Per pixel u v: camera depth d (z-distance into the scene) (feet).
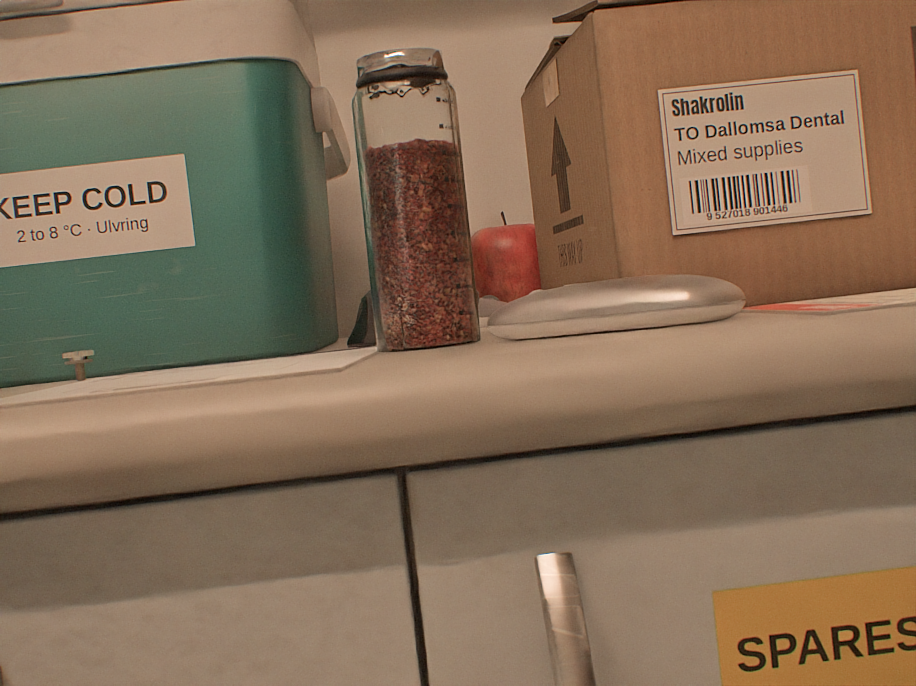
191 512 1.562
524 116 2.902
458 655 1.585
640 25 2.099
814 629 1.610
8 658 1.552
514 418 1.517
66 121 2.369
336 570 1.574
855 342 1.545
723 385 1.530
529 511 1.586
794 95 2.116
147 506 1.559
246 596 1.568
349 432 1.505
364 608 1.577
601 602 1.594
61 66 2.359
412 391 1.516
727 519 1.601
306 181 2.491
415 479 1.577
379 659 1.579
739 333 1.561
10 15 2.360
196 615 1.565
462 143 3.472
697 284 1.761
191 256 2.386
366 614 1.577
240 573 1.567
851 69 2.127
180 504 1.561
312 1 3.439
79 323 2.391
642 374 1.526
